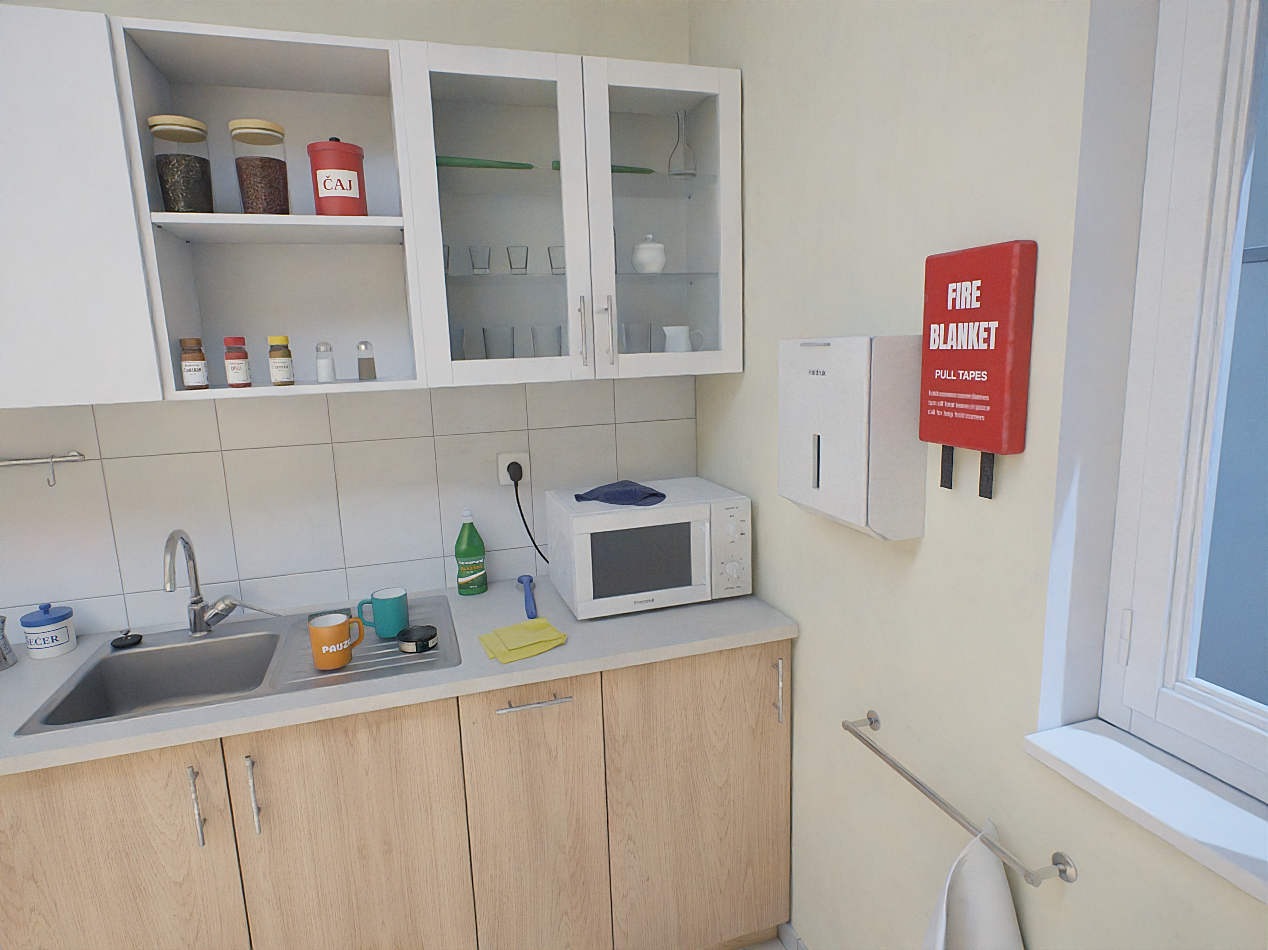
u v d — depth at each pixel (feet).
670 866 5.523
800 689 5.539
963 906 3.685
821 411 4.191
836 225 4.584
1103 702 3.481
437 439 6.289
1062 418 3.158
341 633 4.928
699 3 6.165
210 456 5.767
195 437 5.713
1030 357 3.275
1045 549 3.288
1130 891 3.031
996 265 3.248
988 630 3.660
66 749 4.034
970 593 3.756
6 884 4.137
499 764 4.952
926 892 4.309
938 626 4.009
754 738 5.574
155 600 5.809
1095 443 3.241
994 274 3.263
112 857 4.288
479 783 4.929
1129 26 2.937
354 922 4.815
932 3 3.651
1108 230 3.071
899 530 3.994
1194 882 2.770
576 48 6.149
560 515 5.795
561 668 4.878
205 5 5.305
